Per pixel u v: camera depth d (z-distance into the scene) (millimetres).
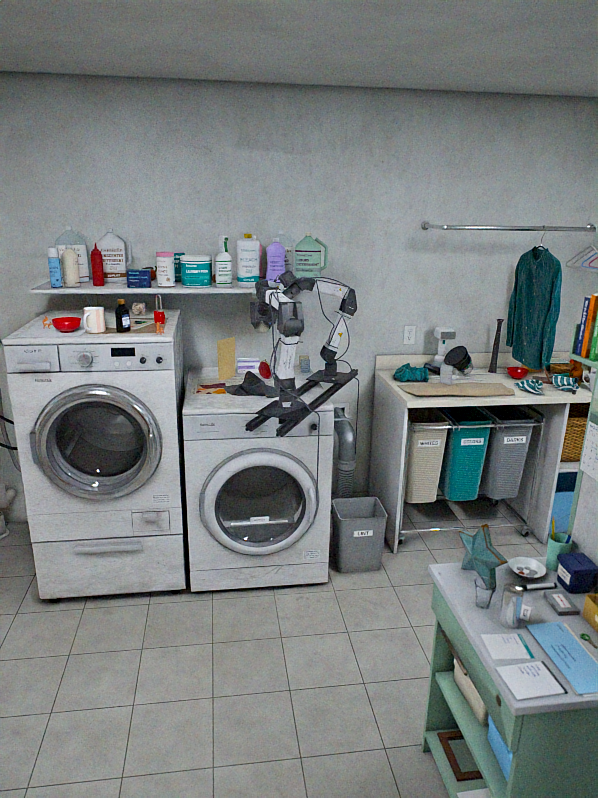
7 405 3332
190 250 3204
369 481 3776
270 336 3412
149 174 3059
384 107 3111
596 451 1730
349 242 3306
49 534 2696
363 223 3284
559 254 3495
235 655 2531
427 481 3332
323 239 3282
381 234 3317
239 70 2731
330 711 2258
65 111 2918
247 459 2667
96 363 2476
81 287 2876
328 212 3240
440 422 3351
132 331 2567
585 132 3293
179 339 2964
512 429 3286
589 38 2135
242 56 2473
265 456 2678
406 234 3336
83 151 2984
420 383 3250
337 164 3168
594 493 1753
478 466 3343
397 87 3060
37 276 3140
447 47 2285
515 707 1348
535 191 3359
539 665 1463
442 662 1975
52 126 2931
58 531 2698
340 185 3204
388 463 3343
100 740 2121
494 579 1745
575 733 1420
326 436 2729
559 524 3504
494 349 3489
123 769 2014
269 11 1894
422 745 2097
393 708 2276
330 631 2683
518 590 1589
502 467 3367
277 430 2307
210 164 3083
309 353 3476
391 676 2431
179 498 2726
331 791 1949
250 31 2116
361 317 3451
